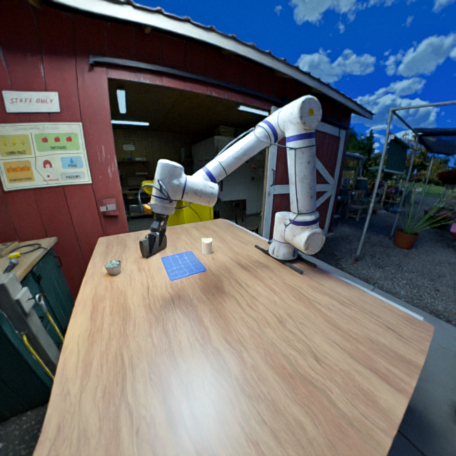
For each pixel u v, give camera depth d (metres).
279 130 0.784
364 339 0.562
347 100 2.477
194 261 1.100
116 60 1.253
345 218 5.555
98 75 1.266
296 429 0.340
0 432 0.719
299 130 0.683
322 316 0.677
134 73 1.396
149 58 1.410
